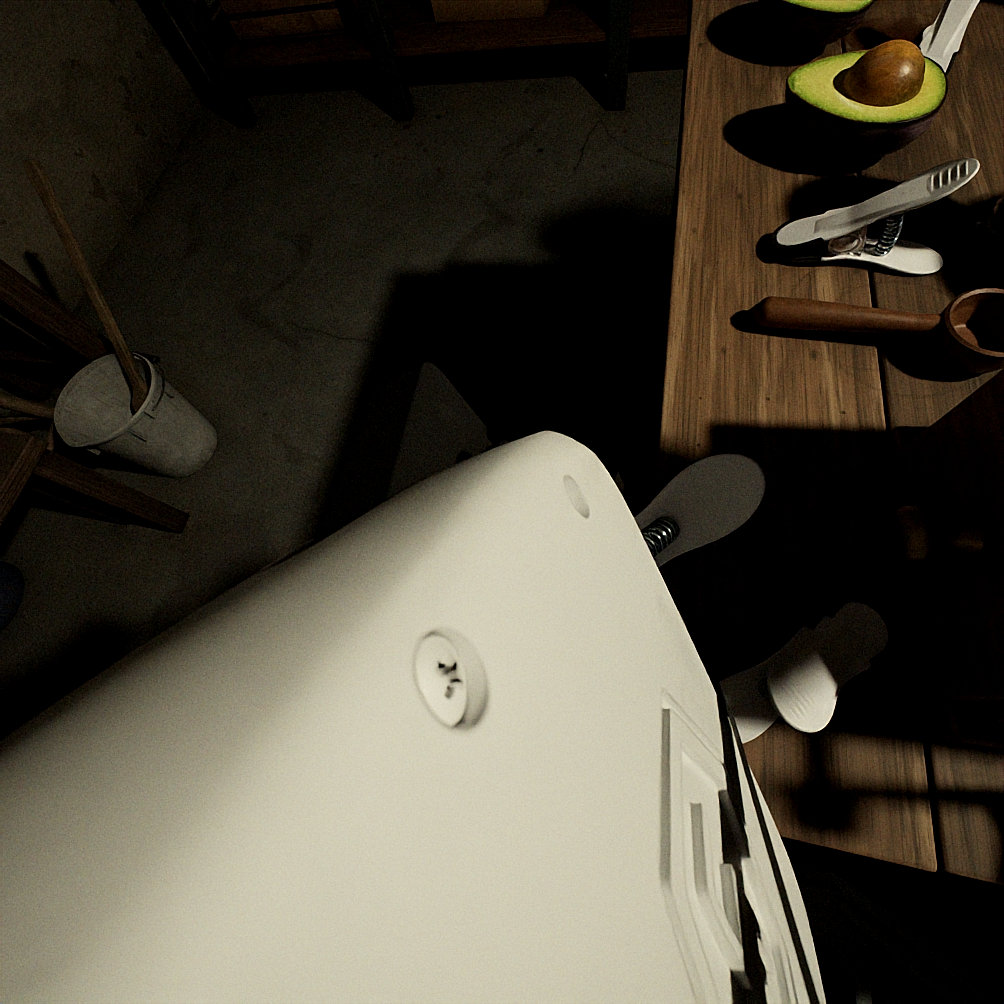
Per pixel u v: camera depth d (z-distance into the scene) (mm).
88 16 1551
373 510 52
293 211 1630
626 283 1301
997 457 169
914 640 209
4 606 1156
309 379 1335
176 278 1585
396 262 1462
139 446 1102
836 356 265
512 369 1248
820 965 564
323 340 1384
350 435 1243
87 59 1561
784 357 269
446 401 86
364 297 1426
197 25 1592
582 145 1543
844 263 287
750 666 213
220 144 1853
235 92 1765
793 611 219
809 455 246
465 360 1281
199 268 1588
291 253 1549
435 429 79
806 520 233
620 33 1398
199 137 1894
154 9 1750
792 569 226
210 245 1625
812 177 317
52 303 1061
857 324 254
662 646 62
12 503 837
